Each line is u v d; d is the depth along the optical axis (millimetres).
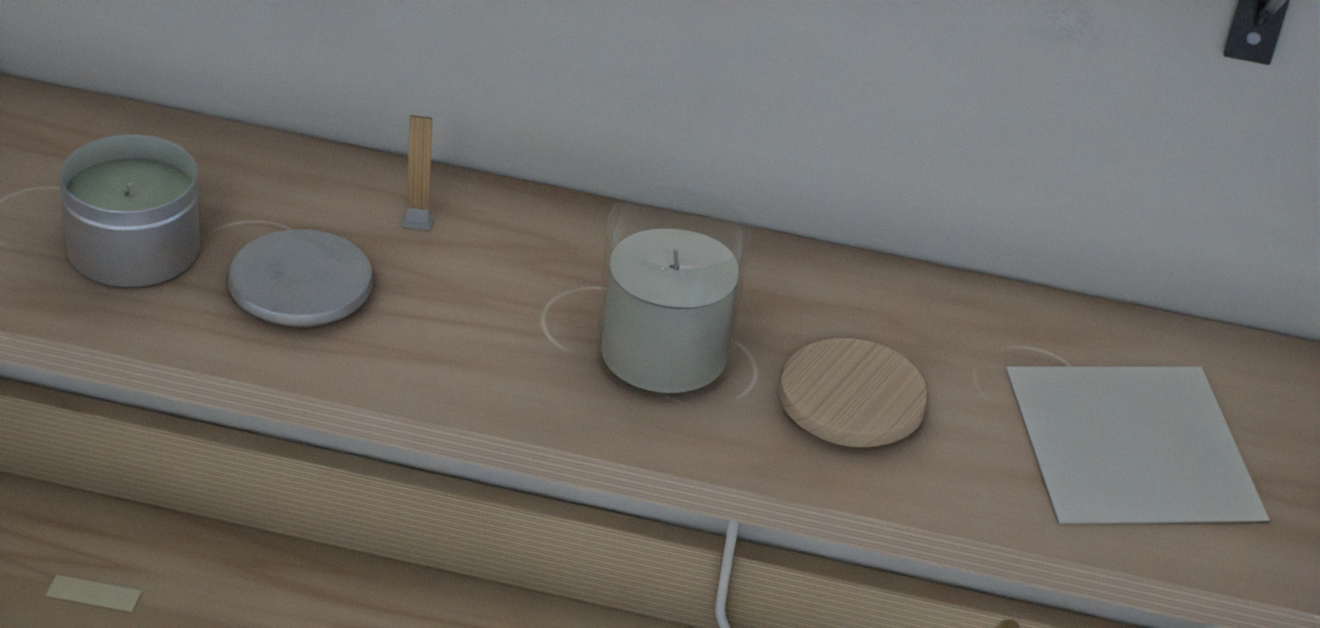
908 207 1275
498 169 1319
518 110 1291
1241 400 1222
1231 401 1220
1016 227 1268
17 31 1332
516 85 1282
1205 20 1169
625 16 1240
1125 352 1244
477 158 1318
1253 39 1161
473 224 1278
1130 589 1115
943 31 1204
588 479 1147
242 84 1321
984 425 1186
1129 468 1168
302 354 1179
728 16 1226
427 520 1474
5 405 1492
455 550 1485
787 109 1253
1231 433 1200
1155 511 1144
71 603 1446
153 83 1334
